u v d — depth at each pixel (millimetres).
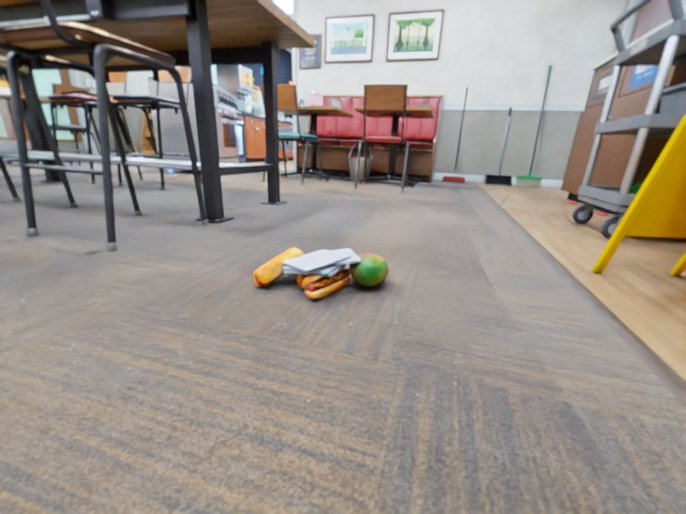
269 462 359
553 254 1195
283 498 323
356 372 511
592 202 1633
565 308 764
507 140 3989
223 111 3580
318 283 732
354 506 318
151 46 1886
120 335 578
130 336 577
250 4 1263
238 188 2608
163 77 2564
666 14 3126
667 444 406
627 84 2096
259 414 422
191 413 419
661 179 837
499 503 327
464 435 405
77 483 328
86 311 653
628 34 3290
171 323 624
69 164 4149
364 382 489
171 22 1492
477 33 3749
